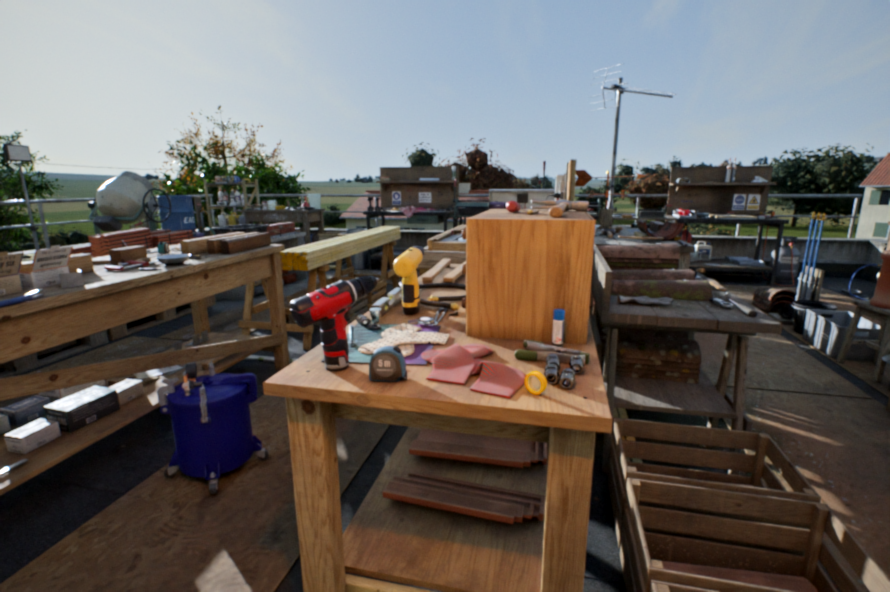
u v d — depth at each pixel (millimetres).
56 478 1999
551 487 871
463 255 2376
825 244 6086
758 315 1830
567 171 3839
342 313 960
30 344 1612
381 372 908
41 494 1899
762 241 6240
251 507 1803
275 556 1565
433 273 1839
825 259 6125
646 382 2193
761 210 6062
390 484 1389
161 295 2143
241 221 7681
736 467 1816
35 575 1493
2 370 3177
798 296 4181
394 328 1231
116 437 2327
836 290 5404
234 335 3196
